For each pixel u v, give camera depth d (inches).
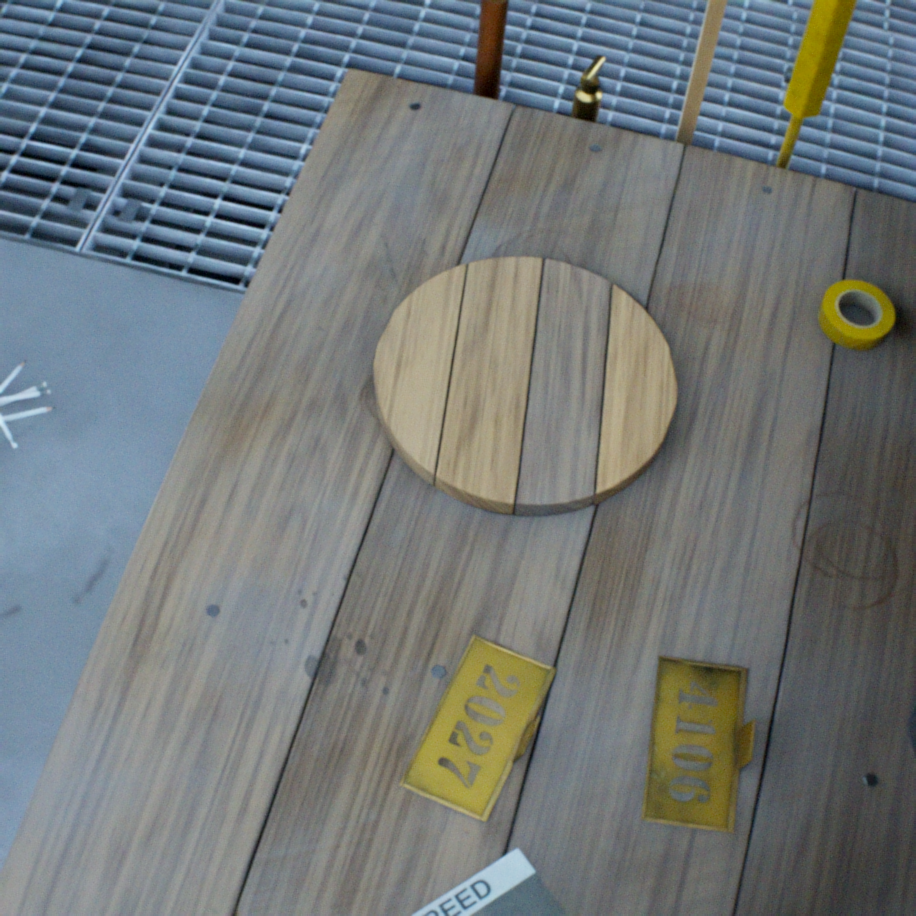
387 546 46.15
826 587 46.06
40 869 40.08
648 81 107.52
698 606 45.51
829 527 47.23
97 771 41.75
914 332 51.66
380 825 41.38
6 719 78.41
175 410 89.49
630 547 46.51
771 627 45.22
